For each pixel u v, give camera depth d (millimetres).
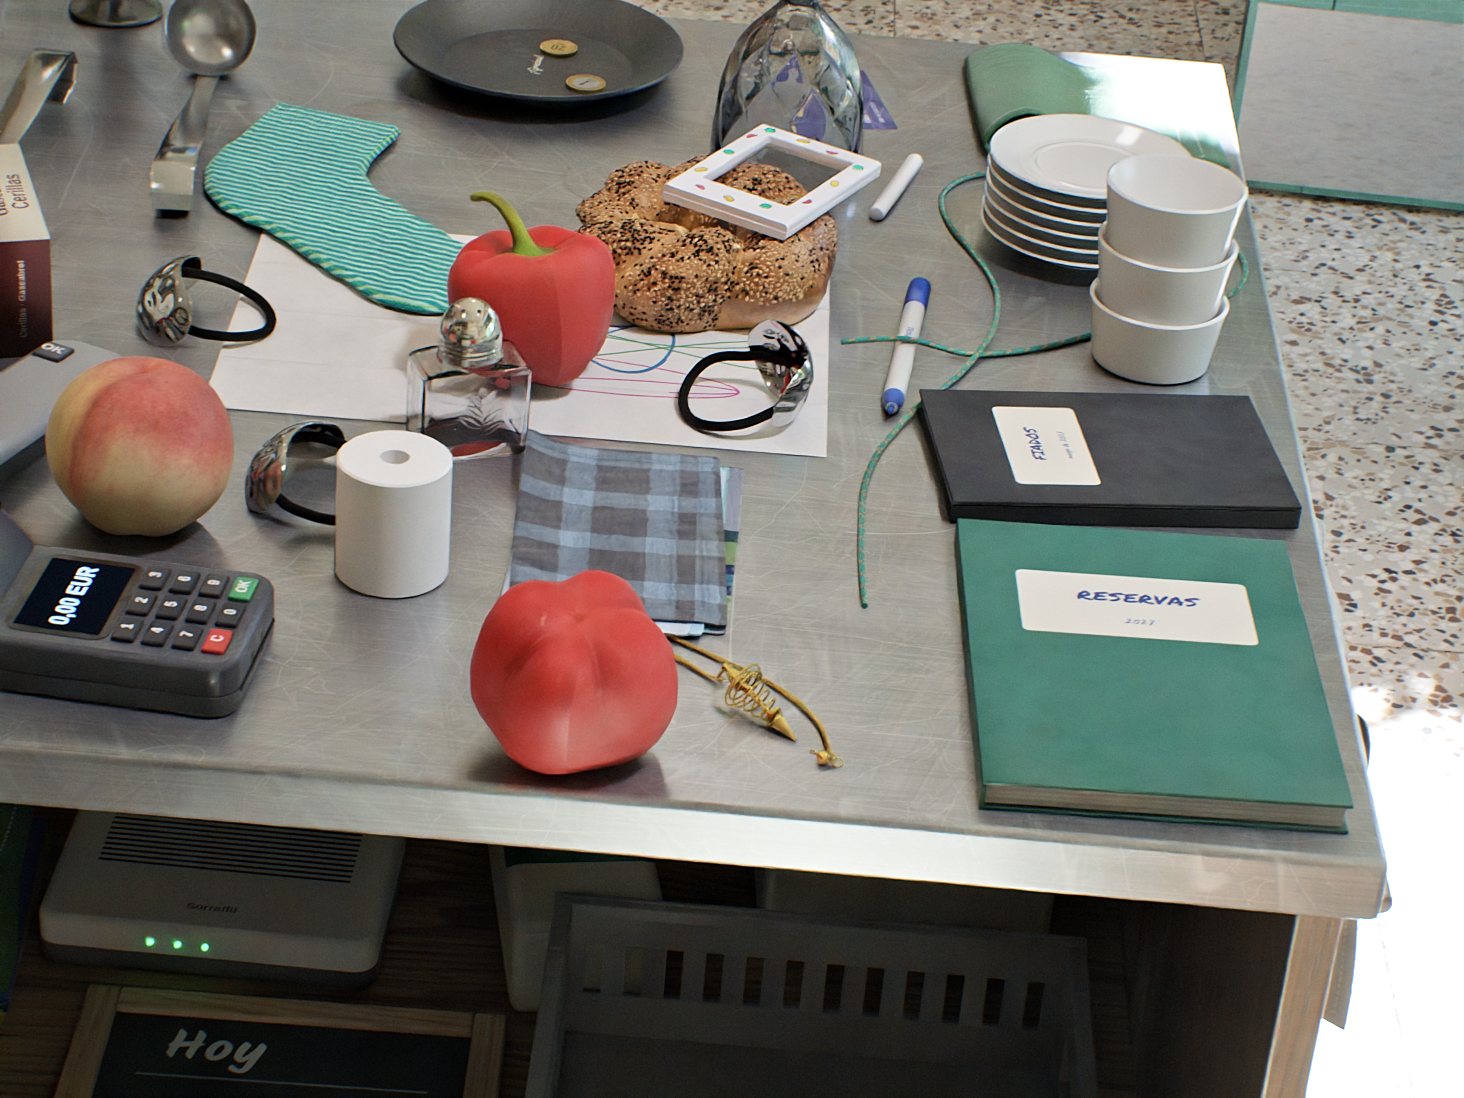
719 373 1699
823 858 1389
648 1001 1838
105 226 1792
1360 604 3255
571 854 1906
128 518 1496
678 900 1978
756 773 1400
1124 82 2048
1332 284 3860
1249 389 1729
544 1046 1697
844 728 1434
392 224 1804
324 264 1762
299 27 2043
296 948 1866
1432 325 3788
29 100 1872
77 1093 1776
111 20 2019
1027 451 1629
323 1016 1844
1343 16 3926
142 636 1407
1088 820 1389
